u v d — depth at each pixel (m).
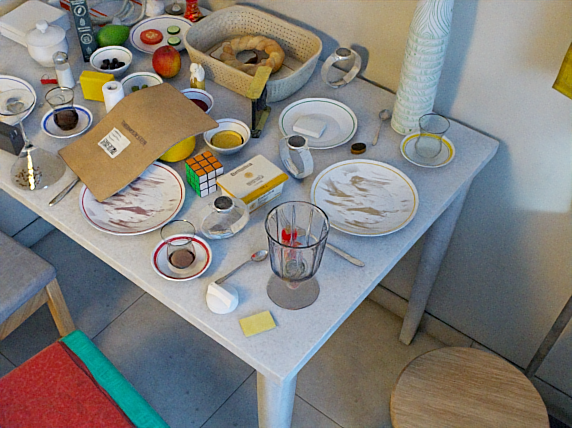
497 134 1.445
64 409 1.363
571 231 1.477
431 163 1.383
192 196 1.346
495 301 1.771
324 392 1.922
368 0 1.445
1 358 2.010
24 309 1.613
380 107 1.503
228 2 1.722
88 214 1.299
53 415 1.355
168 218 1.286
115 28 1.619
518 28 1.268
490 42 1.323
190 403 1.908
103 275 2.195
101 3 1.785
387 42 1.481
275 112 1.500
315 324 1.154
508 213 1.560
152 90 1.455
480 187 1.565
